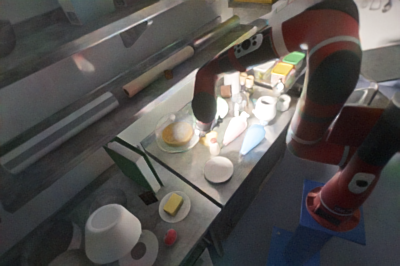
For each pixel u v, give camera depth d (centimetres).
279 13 209.7
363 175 64.2
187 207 103.8
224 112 135.8
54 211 109.5
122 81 106.5
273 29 55.3
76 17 67.3
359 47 40.8
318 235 99.3
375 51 174.4
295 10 235.9
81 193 115.0
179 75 103.2
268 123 136.5
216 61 68.2
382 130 52.8
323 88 44.5
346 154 68.6
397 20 228.1
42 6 73.2
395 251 151.2
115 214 70.7
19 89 77.8
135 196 114.5
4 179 72.6
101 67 97.4
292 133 67.9
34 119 85.4
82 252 90.9
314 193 95.5
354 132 60.3
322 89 44.8
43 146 73.8
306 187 99.1
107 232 65.3
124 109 90.5
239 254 165.7
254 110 140.1
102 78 99.9
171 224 100.5
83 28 65.9
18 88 77.4
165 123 144.1
